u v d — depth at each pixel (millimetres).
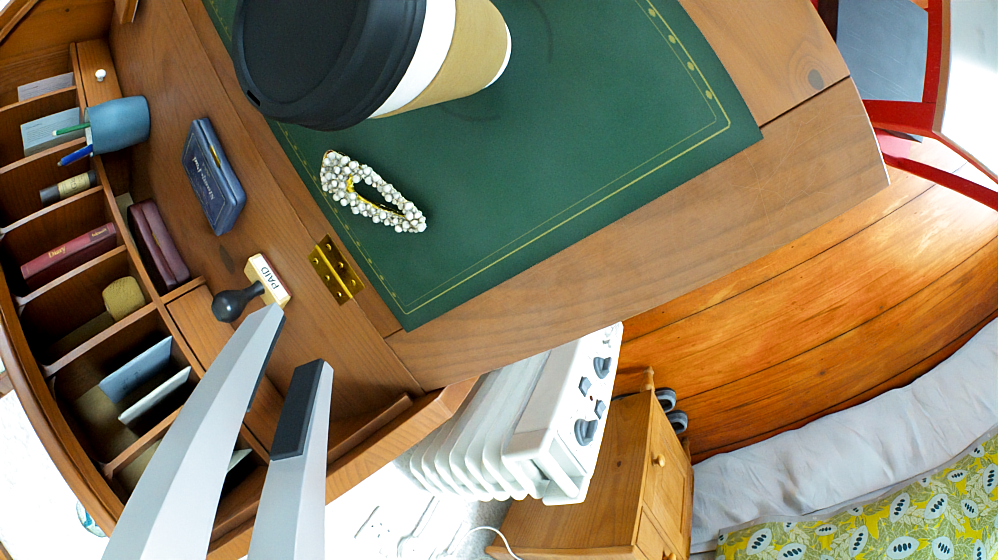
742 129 122
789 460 779
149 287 326
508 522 766
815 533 522
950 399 415
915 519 292
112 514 174
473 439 598
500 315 215
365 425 265
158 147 333
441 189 195
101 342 260
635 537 541
